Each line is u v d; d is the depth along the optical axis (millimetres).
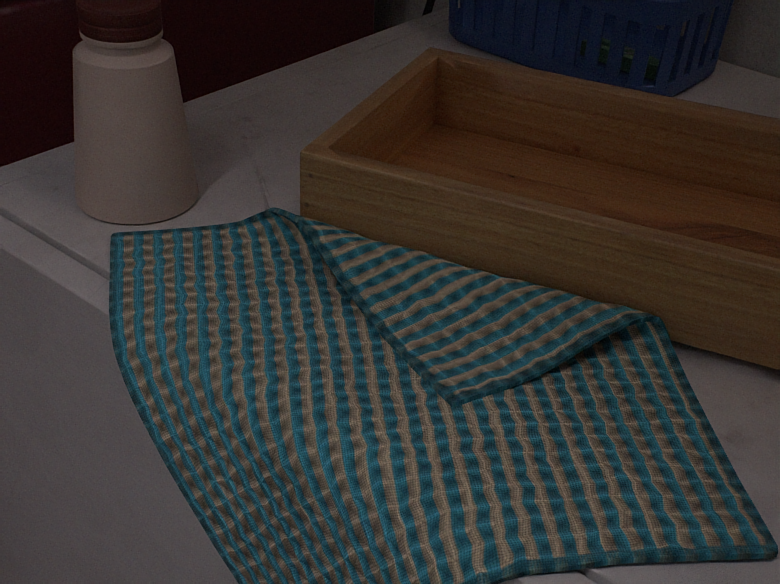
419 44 840
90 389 601
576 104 663
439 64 687
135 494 613
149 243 600
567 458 477
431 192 559
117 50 582
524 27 797
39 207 632
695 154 648
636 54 749
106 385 588
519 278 562
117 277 576
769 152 631
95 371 590
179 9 817
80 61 588
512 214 546
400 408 499
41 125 772
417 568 451
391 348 533
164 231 610
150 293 564
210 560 587
